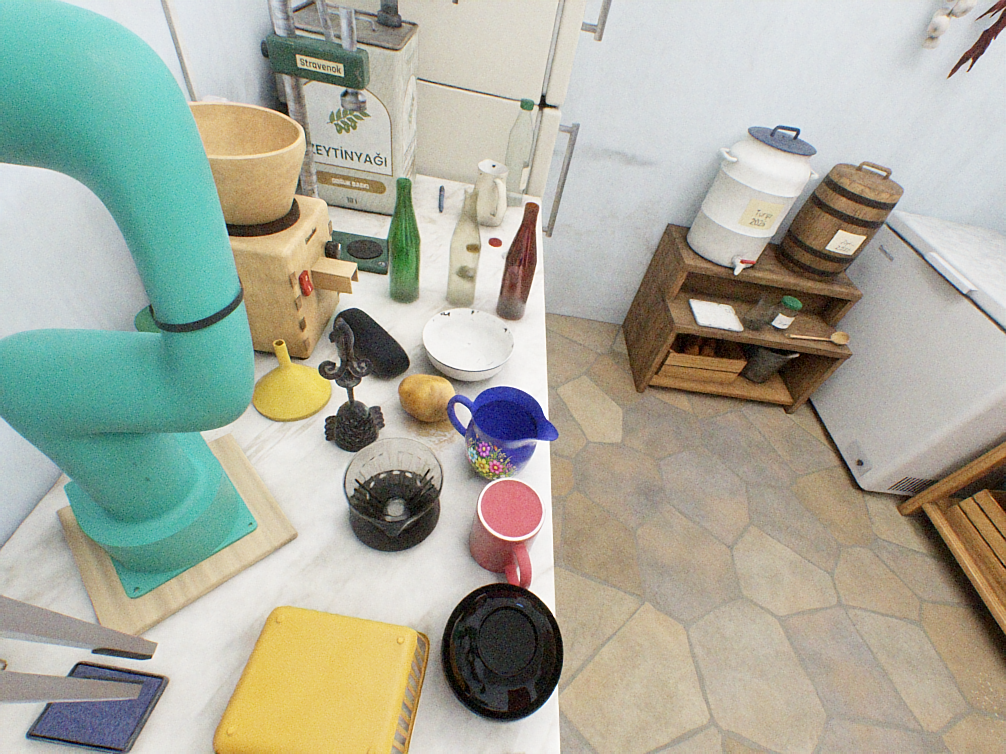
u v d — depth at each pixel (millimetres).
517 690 408
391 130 948
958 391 1590
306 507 576
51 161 235
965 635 1594
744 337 1856
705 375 2124
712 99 1684
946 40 1542
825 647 1474
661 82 1648
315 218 664
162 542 444
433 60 1106
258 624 482
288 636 410
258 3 856
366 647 415
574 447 1842
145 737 408
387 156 986
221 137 617
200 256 282
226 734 358
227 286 312
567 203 1986
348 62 693
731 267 1834
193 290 286
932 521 1787
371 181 1026
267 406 647
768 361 2096
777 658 1422
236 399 355
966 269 1625
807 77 1627
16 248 471
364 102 748
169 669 443
